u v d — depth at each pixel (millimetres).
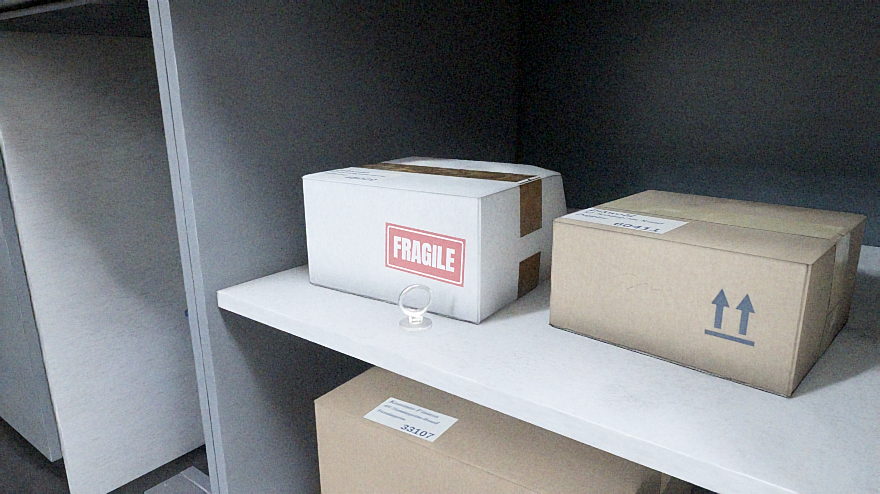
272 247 703
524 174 625
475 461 583
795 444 370
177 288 1171
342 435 682
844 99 780
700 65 876
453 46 904
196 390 1239
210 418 697
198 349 677
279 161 692
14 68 909
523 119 1071
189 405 1232
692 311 452
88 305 1046
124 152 1053
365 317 575
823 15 774
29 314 987
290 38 677
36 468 1203
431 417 658
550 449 600
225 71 622
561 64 1006
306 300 622
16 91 915
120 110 1037
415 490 632
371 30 770
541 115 1048
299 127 706
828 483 334
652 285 469
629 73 940
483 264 541
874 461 353
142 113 1066
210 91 613
